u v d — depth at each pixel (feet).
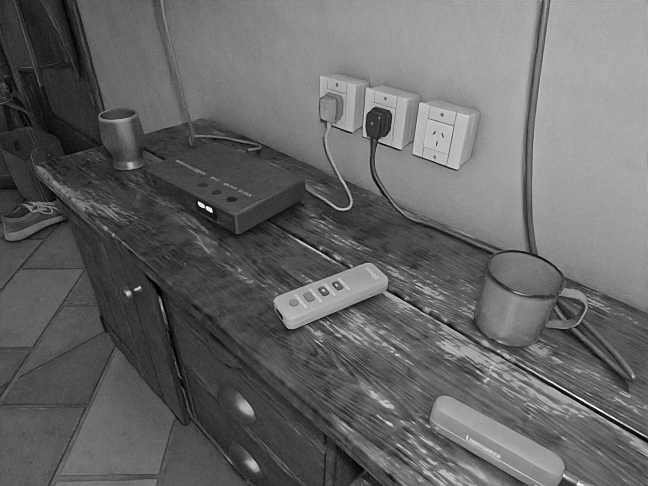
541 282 1.748
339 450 1.844
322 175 2.848
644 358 1.663
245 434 2.556
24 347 4.166
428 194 2.464
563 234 2.031
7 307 4.582
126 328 3.267
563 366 1.623
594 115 1.753
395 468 1.301
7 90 6.554
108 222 2.343
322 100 2.418
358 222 2.397
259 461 2.579
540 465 1.207
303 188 2.499
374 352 1.659
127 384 3.848
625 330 1.780
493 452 1.276
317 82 2.699
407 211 2.503
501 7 1.828
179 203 2.521
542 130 1.911
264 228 2.330
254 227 2.336
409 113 2.232
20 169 5.934
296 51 2.716
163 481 3.182
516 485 1.269
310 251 2.172
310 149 2.988
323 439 1.863
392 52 2.261
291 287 1.950
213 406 2.773
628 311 1.871
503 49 1.888
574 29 1.684
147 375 3.420
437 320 1.831
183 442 3.427
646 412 1.473
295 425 2.003
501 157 2.087
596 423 1.437
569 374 1.594
